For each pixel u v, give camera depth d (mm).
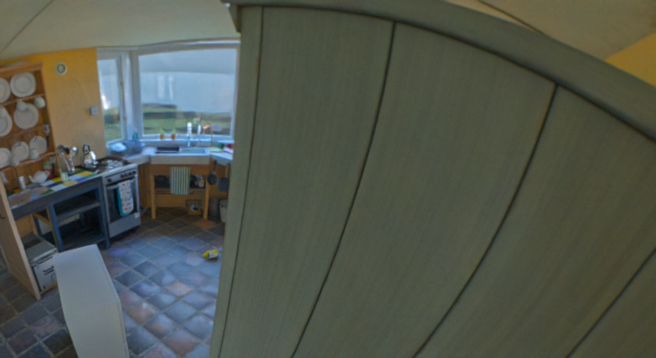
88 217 3601
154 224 4023
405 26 93
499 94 76
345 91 161
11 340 2711
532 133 73
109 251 3603
